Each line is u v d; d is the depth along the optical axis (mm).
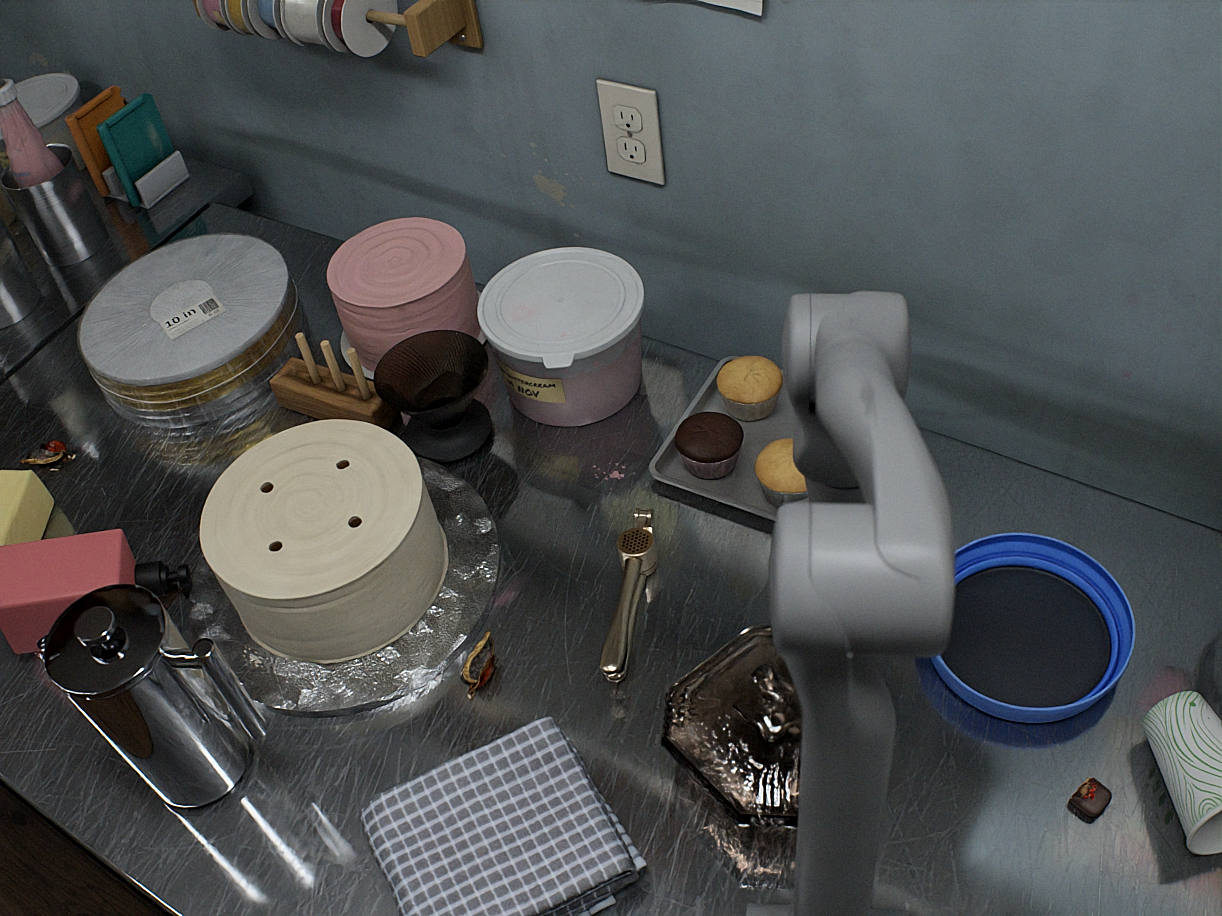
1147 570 1006
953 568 472
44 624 1048
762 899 857
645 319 1422
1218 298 968
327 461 1062
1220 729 832
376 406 1209
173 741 881
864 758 547
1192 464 1109
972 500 1084
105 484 1238
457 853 840
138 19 1547
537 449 1195
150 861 932
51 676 824
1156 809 858
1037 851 851
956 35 938
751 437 1169
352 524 1018
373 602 995
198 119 1641
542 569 1092
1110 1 843
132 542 1176
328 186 1584
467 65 1277
